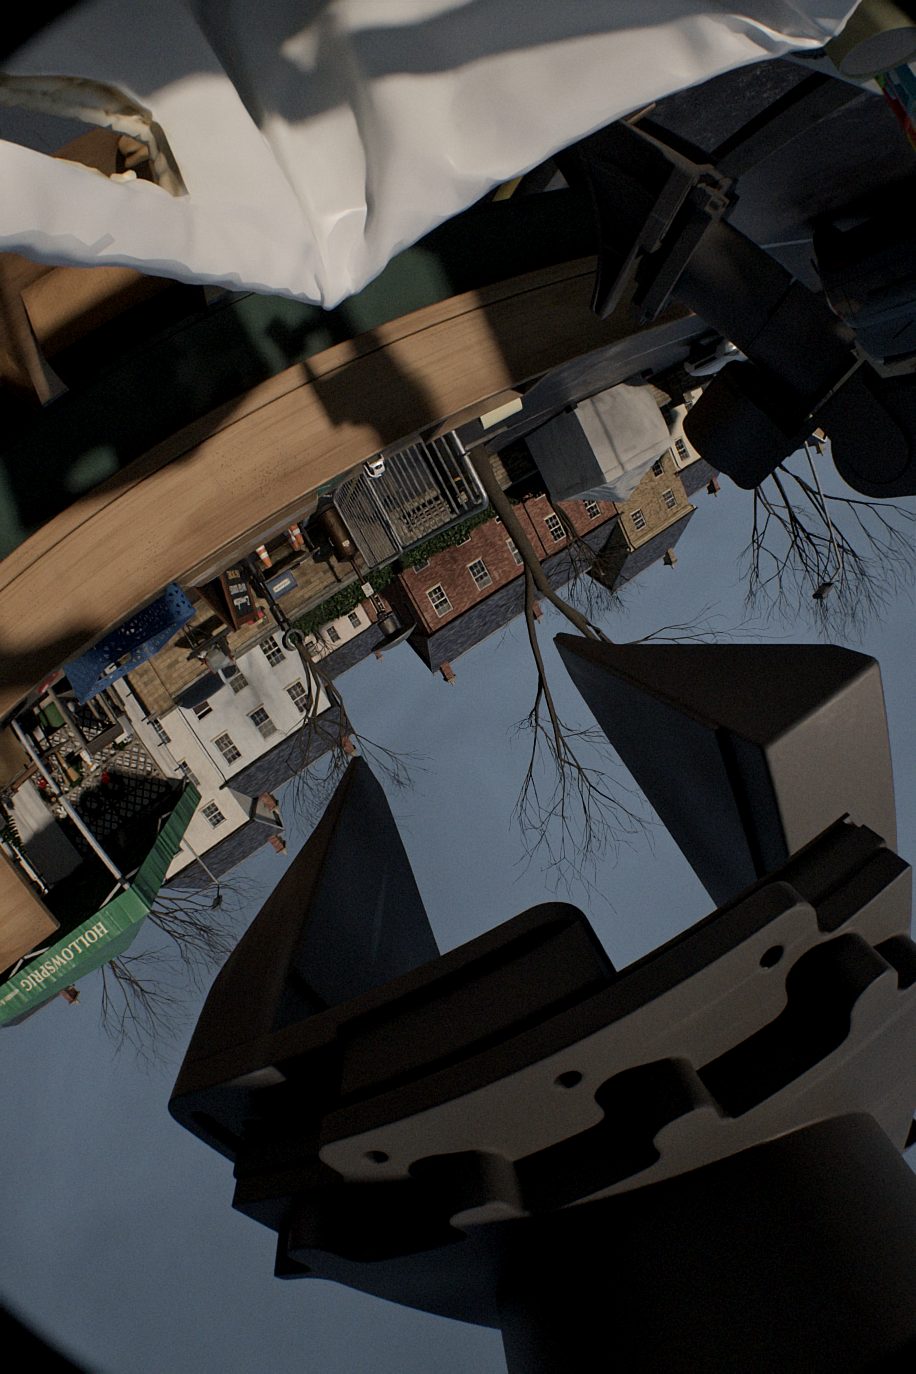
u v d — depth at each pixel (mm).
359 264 174
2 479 423
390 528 4048
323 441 531
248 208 121
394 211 154
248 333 509
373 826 110
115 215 76
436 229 568
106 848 5738
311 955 66
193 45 84
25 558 423
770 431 269
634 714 89
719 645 76
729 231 214
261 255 134
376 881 98
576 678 121
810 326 218
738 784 62
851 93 647
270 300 511
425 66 124
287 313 522
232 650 7519
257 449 506
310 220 153
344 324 549
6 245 59
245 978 63
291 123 135
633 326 657
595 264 622
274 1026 53
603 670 94
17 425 756
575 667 115
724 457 300
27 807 5512
